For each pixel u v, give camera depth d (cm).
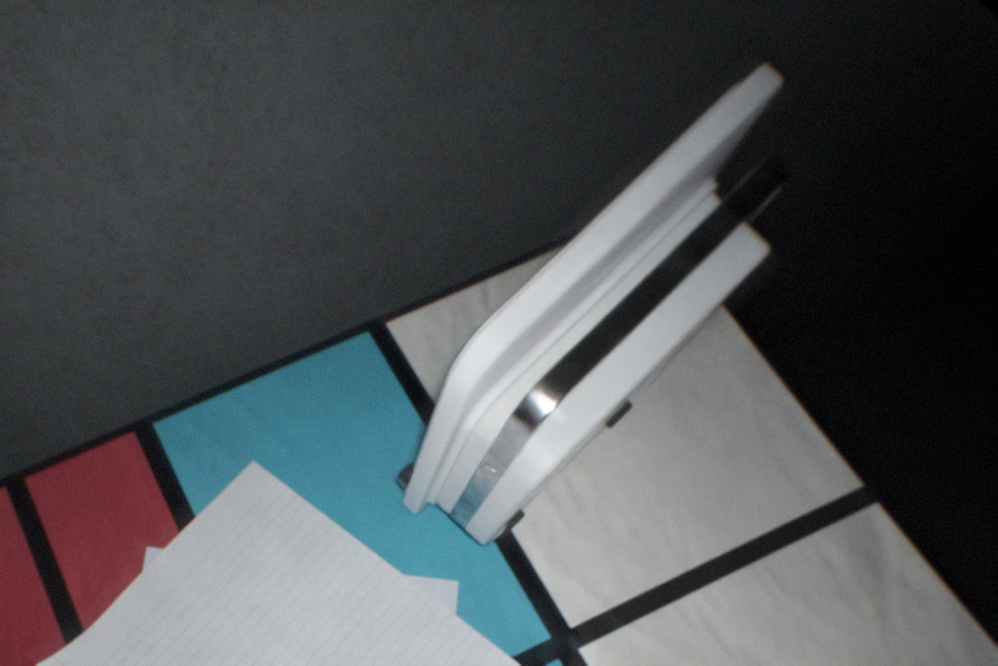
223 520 37.7
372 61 45.5
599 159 62.7
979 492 115.9
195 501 38.2
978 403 120.3
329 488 38.1
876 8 60.8
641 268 27.0
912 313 125.5
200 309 58.5
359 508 37.8
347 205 55.0
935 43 68.4
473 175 57.8
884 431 119.5
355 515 37.7
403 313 41.1
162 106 42.4
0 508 38.4
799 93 66.8
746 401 38.9
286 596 36.4
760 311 109.6
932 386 121.5
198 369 65.5
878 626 35.2
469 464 29.1
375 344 40.6
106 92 40.5
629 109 58.9
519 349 23.8
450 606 36.0
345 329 69.3
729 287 27.3
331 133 48.7
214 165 47.2
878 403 121.0
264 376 40.2
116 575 37.1
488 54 48.6
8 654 36.1
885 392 121.5
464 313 41.0
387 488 38.0
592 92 55.6
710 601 35.8
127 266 51.6
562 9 48.1
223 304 59.1
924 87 74.5
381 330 40.9
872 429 119.7
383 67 46.1
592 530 37.0
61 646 36.1
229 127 45.3
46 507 38.4
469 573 36.6
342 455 38.7
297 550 37.1
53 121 40.7
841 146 77.9
